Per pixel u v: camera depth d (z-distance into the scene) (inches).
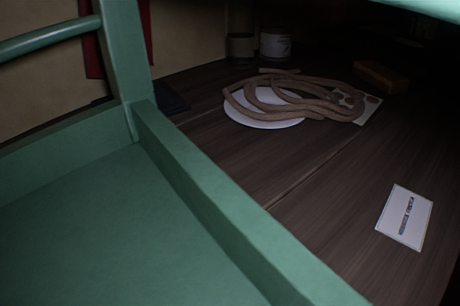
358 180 10.70
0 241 6.81
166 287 6.32
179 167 7.48
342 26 33.52
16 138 13.39
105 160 10.45
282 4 25.44
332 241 8.39
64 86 15.48
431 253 7.56
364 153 12.16
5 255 6.43
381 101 16.63
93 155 10.32
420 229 8.38
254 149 12.44
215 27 21.66
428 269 7.09
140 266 6.78
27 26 11.98
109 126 10.28
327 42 29.15
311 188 10.41
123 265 6.76
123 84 9.70
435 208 9.17
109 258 6.89
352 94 16.31
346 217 9.18
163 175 9.72
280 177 10.94
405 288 6.70
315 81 18.13
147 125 8.91
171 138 8.29
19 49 6.82
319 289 4.43
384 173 11.00
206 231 7.83
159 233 7.72
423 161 11.60
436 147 12.53
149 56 16.56
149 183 9.44
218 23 21.65
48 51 13.65
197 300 6.07
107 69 10.00
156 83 18.38
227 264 6.94
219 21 21.61
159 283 6.40
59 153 9.15
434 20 31.23
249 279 6.48
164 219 8.16
